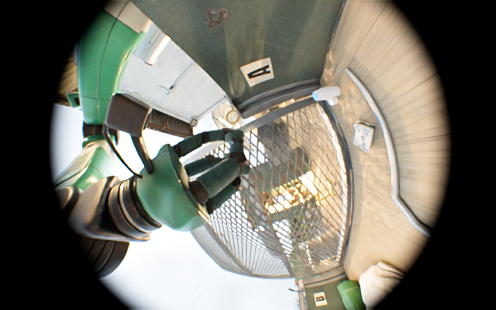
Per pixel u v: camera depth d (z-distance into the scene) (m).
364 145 0.076
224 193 0.089
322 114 0.226
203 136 0.112
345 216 0.116
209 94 1.430
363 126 0.070
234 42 0.065
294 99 0.279
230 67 0.115
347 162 0.171
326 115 0.219
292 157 2.373
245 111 0.253
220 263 0.220
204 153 0.334
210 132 0.120
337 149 0.212
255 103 0.247
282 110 0.268
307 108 0.259
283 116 0.267
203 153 0.336
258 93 0.214
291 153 2.375
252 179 0.282
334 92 0.124
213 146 0.324
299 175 2.323
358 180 0.110
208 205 0.070
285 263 0.131
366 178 0.074
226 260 0.218
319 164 1.492
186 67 0.615
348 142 0.162
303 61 0.115
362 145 0.083
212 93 1.443
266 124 0.284
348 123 0.140
